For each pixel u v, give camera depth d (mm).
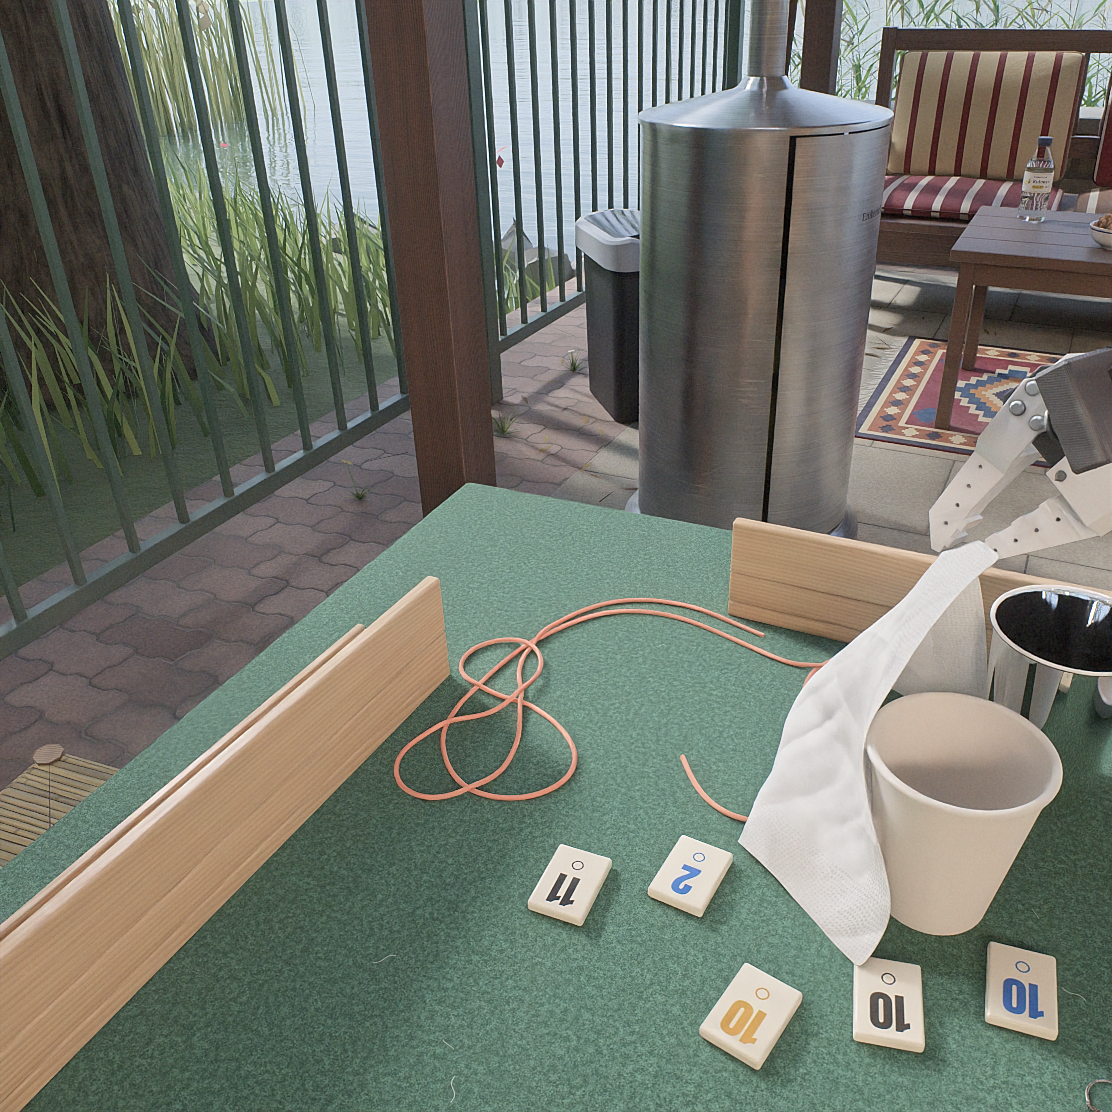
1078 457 318
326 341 2120
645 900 469
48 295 2920
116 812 530
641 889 474
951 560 432
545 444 2507
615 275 2401
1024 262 2213
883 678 441
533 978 434
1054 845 488
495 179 2559
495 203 2587
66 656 1772
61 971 390
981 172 3314
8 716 1627
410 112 1404
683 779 539
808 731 526
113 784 549
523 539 775
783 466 1822
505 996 426
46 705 1650
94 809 532
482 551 761
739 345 1712
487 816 520
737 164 1568
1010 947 431
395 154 1447
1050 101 3157
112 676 1715
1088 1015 407
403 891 478
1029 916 451
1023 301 3445
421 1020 417
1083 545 1988
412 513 2206
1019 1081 383
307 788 515
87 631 1840
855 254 1675
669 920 458
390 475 2381
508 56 2508
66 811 925
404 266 1532
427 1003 424
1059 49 3173
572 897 464
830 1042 402
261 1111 384
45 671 1734
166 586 1971
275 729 481
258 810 483
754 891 471
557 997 425
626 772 545
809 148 1545
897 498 2191
